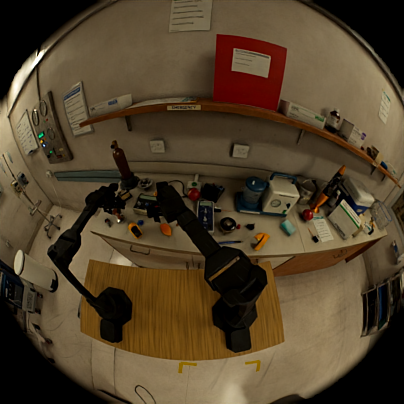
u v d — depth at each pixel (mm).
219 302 493
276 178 701
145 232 668
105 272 538
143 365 523
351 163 706
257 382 367
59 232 1412
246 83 399
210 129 753
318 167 827
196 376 501
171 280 563
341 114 472
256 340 355
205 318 446
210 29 297
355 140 414
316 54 256
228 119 694
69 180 1145
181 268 1010
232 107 416
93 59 327
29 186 1069
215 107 423
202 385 404
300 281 1190
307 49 257
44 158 887
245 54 302
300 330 762
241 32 293
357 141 413
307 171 876
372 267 863
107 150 883
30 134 559
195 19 244
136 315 421
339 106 440
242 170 933
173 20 241
